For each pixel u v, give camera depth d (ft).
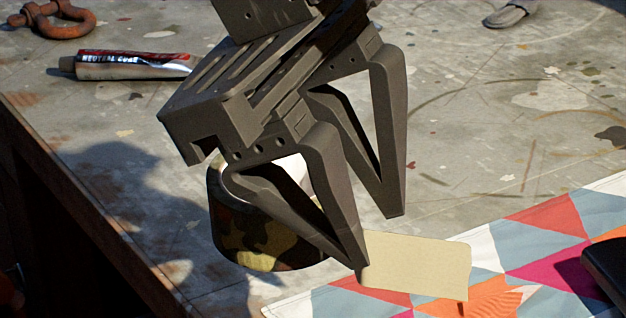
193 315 2.504
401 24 3.637
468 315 2.402
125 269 2.822
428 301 2.473
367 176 2.194
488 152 2.963
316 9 1.935
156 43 3.660
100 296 3.802
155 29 3.749
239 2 1.975
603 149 2.932
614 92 3.172
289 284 2.567
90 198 2.930
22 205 3.627
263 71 2.040
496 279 2.519
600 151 2.926
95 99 3.374
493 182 2.845
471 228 2.691
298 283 2.567
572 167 2.874
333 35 2.060
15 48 3.711
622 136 2.977
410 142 3.035
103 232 2.894
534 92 3.206
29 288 3.863
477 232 2.669
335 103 2.189
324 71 2.151
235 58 1.975
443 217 2.737
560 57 3.368
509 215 2.717
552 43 3.447
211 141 1.908
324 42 2.037
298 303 2.502
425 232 2.692
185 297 2.559
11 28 3.845
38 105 3.371
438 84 3.288
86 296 3.780
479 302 2.433
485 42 3.487
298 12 1.942
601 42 3.428
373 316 2.446
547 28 3.533
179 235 2.759
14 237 3.845
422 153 2.984
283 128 1.912
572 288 2.473
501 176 2.865
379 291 2.514
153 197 2.908
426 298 2.483
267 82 1.955
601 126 3.027
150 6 3.907
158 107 3.303
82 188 2.973
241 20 1.989
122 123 3.241
